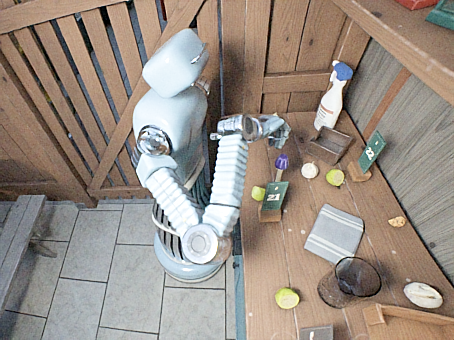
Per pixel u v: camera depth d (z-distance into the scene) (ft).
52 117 4.886
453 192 2.110
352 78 3.500
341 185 2.824
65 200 7.444
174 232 4.158
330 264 2.348
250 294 2.367
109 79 4.080
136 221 6.738
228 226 1.818
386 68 2.809
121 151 5.462
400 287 2.093
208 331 4.802
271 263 2.497
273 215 2.672
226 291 5.199
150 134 2.448
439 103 2.208
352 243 2.327
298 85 3.561
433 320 1.817
